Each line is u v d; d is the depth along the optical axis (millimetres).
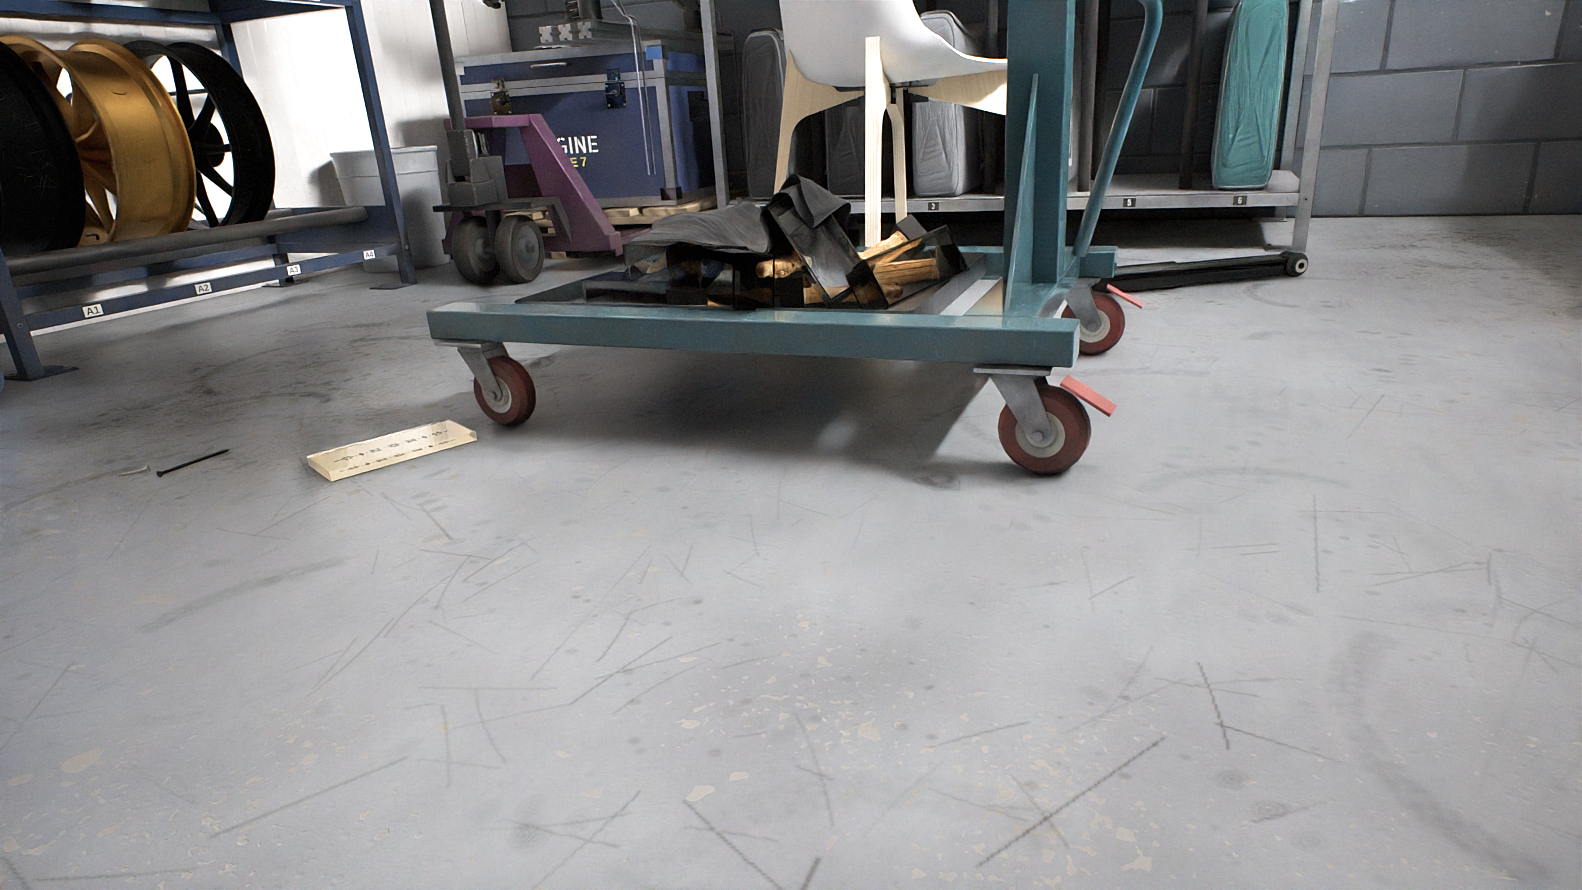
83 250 1895
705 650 723
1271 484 958
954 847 517
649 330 1131
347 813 573
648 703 662
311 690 703
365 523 1002
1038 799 549
